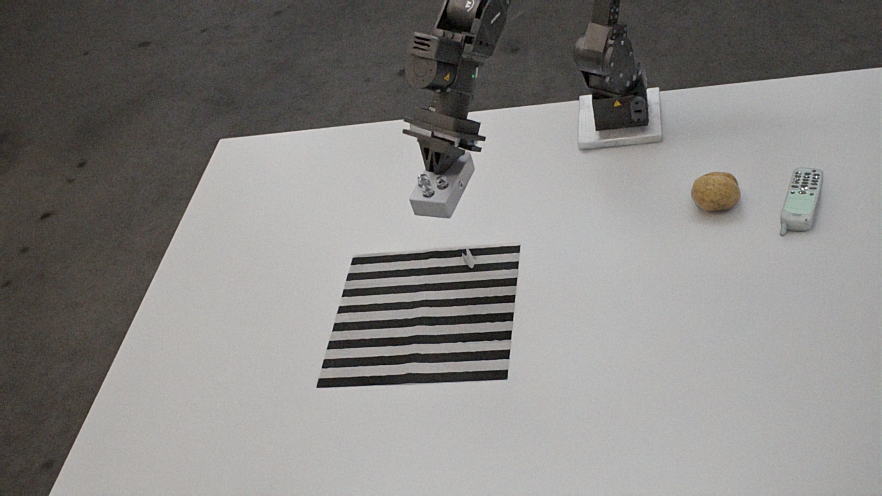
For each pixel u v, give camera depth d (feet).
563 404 4.418
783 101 5.701
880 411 4.045
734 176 5.310
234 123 11.682
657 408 4.293
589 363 4.562
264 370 4.981
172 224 10.424
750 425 4.128
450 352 4.793
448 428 4.457
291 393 4.823
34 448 8.415
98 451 4.812
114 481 4.647
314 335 5.092
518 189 5.622
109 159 11.682
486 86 11.107
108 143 11.965
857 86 5.658
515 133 6.032
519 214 5.457
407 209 5.704
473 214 5.543
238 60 12.834
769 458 3.993
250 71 12.545
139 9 14.699
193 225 6.039
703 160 5.463
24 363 9.267
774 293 4.637
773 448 4.023
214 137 11.544
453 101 4.493
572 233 5.249
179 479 4.572
